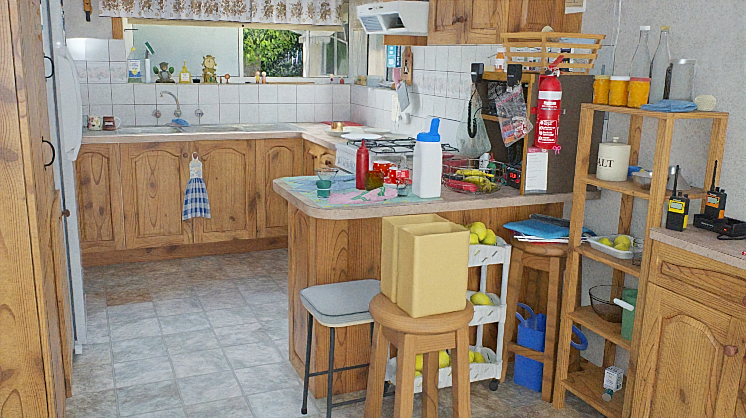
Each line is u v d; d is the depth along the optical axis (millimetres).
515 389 2962
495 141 3120
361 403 2811
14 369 1887
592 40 2792
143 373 3019
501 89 2861
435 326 1937
